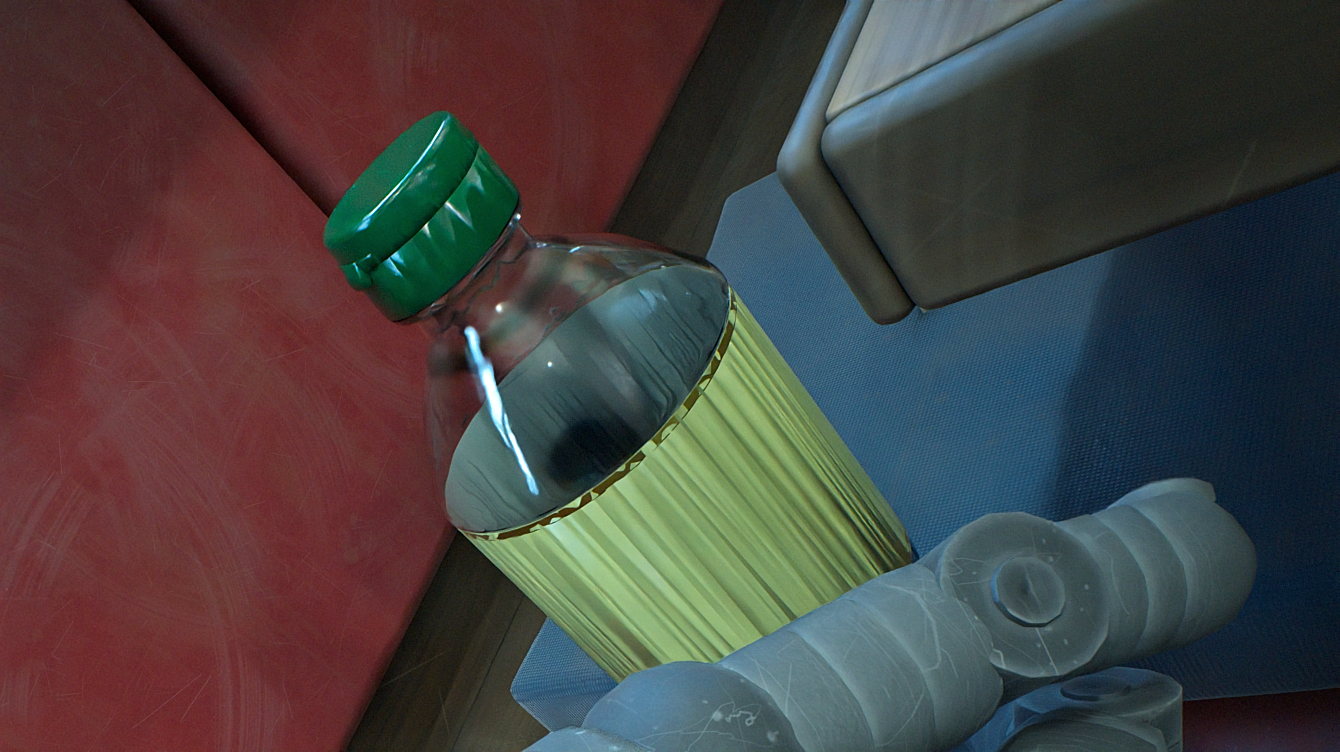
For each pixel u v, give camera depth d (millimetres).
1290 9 105
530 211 633
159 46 497
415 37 587
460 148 213
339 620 543
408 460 573
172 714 488
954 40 126
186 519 496
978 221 135
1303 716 331
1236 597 95
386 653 562
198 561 498
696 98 790
